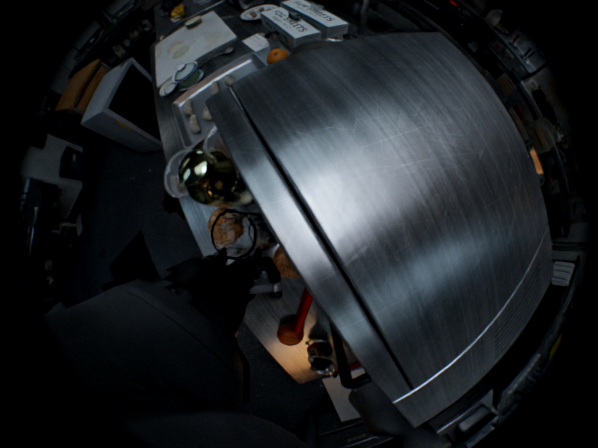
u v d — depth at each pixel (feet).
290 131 0.477
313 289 0.449
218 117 0.488
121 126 2.731
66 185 3.389
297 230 0.460
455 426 1.106
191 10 2.018
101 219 4.666
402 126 0.471
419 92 0.478
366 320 0.440
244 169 0.474
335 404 1.623
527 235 0.426
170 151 1.563
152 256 4.486
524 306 0.396
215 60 1.639
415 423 0.379
